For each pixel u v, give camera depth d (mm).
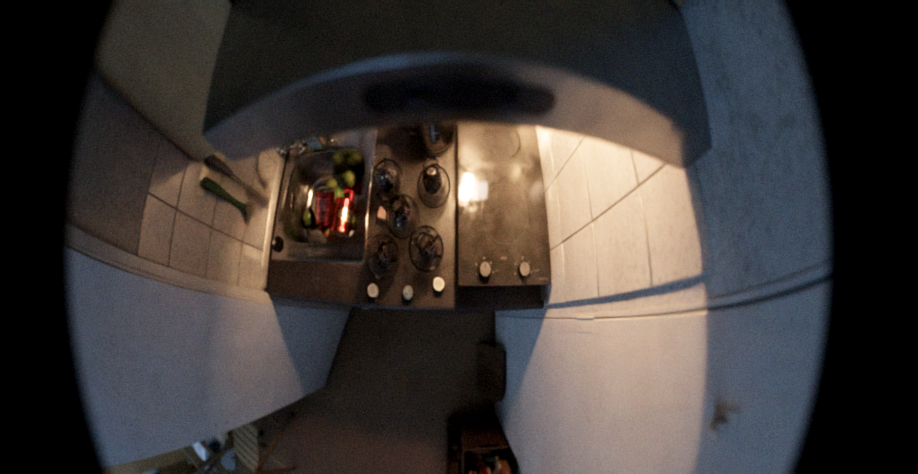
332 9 115
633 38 112
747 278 75
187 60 122
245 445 912
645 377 234
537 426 653
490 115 162
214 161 399
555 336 592
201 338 376
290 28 116
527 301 687
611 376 324
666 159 163
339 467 1315
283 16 115
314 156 806
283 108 134
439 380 1459
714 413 91
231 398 525
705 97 114
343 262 713
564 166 540
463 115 163
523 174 678
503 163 684
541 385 662
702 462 85
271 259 719
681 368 164
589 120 150
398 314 1542
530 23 115
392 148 788
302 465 1295
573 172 491
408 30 117
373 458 1343
